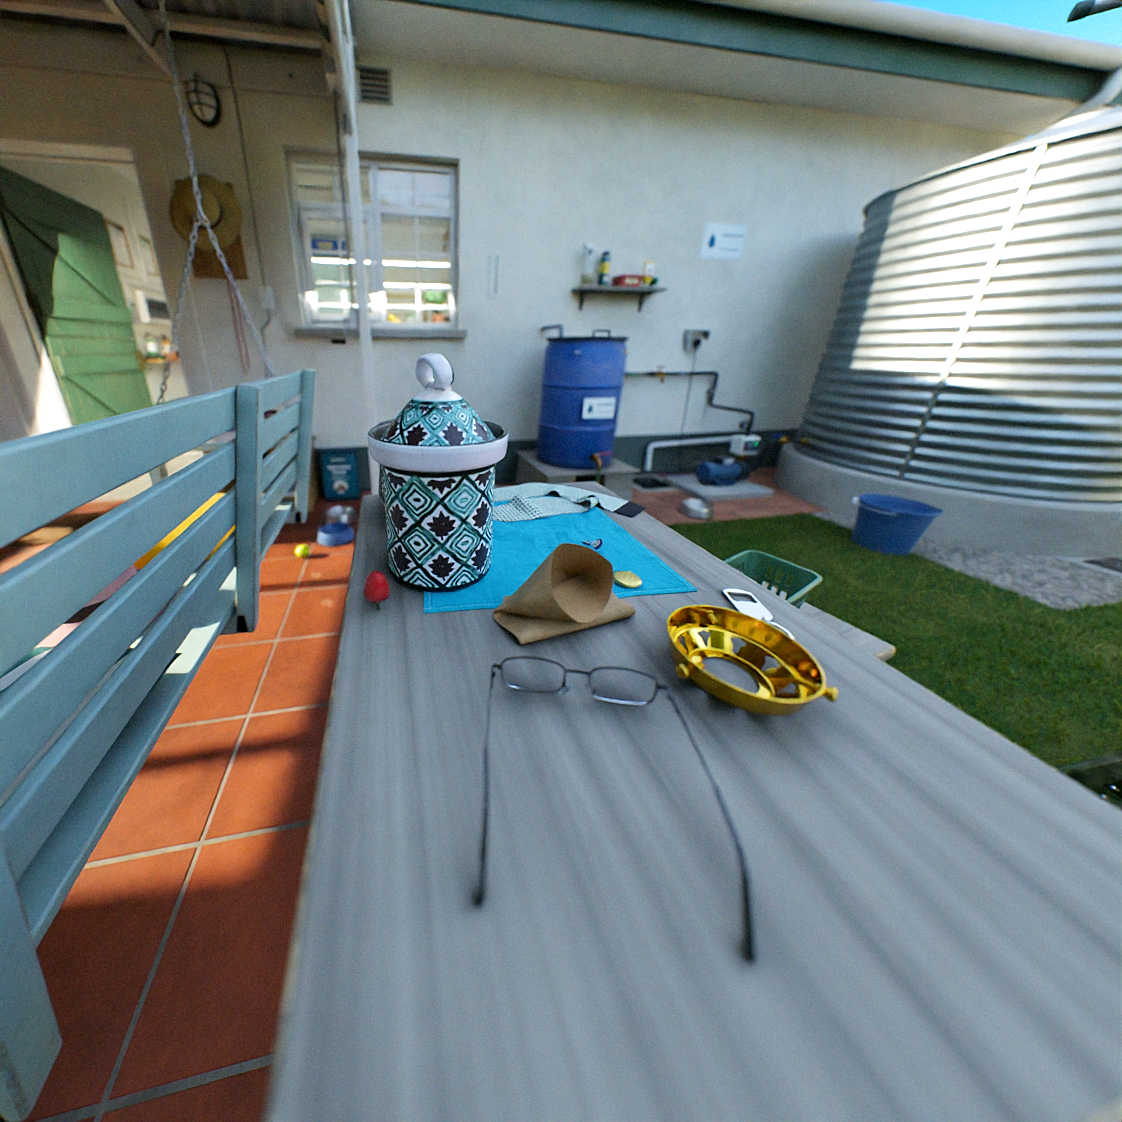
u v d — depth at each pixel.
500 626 0.385
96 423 0.366
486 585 0.451
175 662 0.689
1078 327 1.690
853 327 2.363
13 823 0.317
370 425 2.015
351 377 2.509
